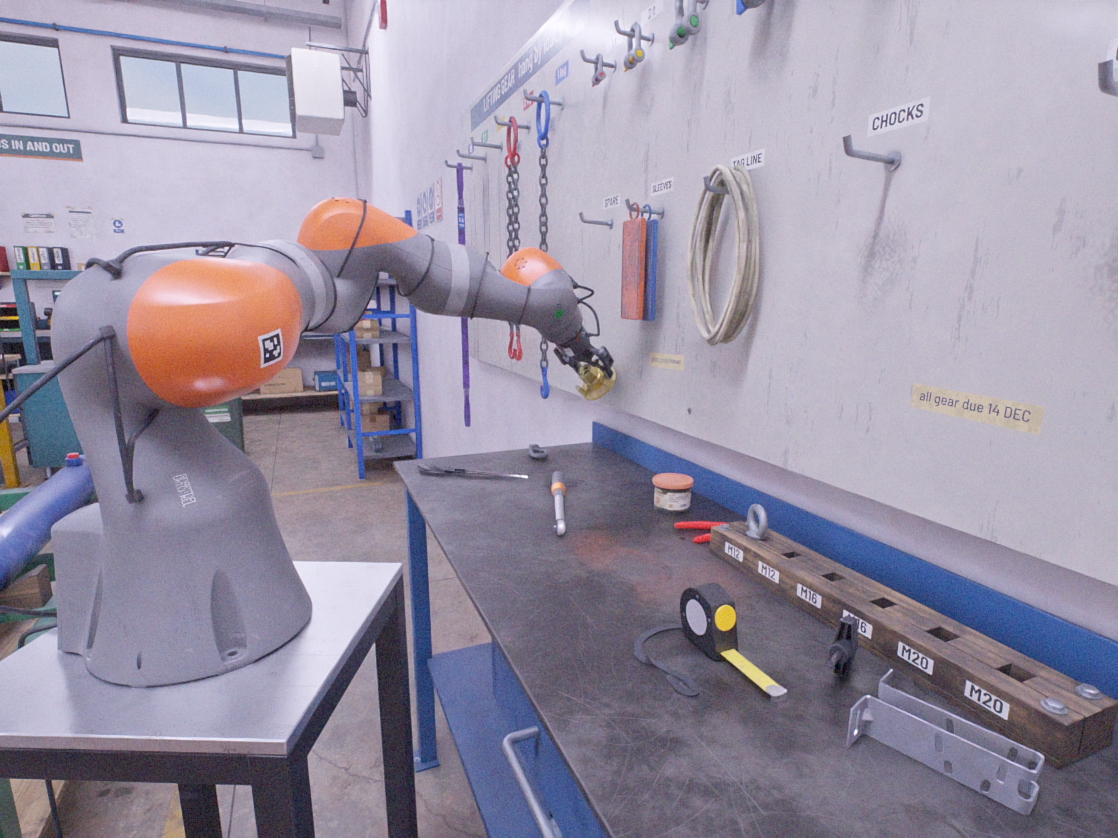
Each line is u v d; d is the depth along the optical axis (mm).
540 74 1773
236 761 573
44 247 5806
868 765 540
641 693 638
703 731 582
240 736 570
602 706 617
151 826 1480
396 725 955
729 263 1073
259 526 714
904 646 666
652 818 485
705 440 1180
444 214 3193
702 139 1114
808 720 597
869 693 638
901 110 752
